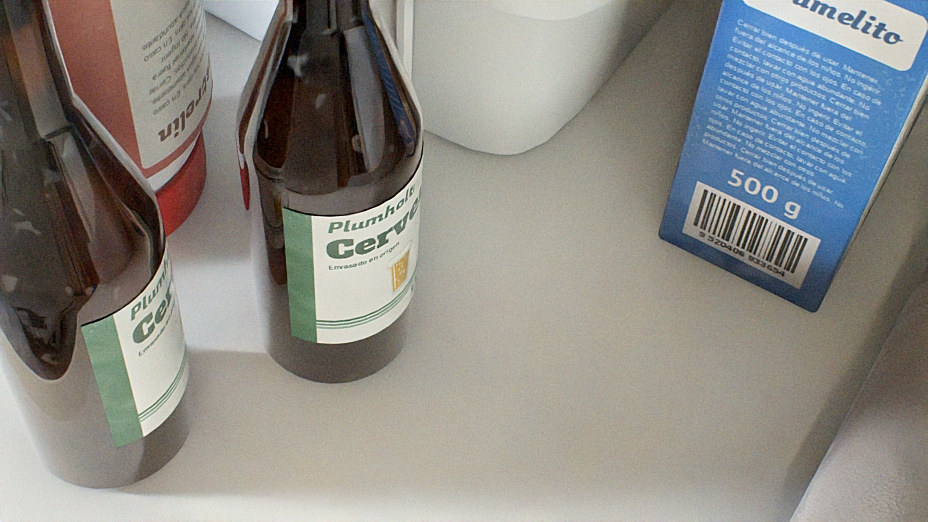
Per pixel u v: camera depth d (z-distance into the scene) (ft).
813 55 1.504
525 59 1.717
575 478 1.637
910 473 1.468
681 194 1.770
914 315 1.645
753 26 1.518
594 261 1.829
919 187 1.942
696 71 2.050
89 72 1.487
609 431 1.678
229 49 2.018
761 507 1.630
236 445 1.636
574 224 1.864
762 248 1.760
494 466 1.640
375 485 1.616
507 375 1.716
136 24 1.479
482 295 1.786
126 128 1.578
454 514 1.600
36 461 1.607
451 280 1.797
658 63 2.055
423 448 1.649
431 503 1.606
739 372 1.740
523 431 1.671
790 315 1.797
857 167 1.582
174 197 1.765
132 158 1.620
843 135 1.560
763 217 1.721
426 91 1.849
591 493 1.627
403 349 1.729
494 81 1.765
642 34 2.035
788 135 1.606
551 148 1.942
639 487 1.635
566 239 1.848
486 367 1.721
